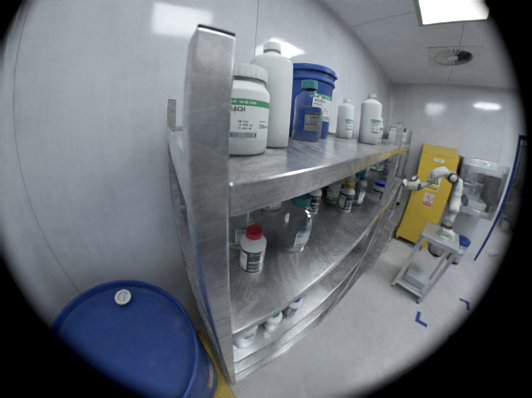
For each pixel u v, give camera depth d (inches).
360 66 53.23
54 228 12.78
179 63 20.97
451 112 54.77
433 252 51.90
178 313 15.55
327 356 22.99
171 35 19.15
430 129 68.02
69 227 14.46
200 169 3.95
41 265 9.29
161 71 19.83
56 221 13.09
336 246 16.13
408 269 42.48
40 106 10.51
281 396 12.64
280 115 10.85
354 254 27.65
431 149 62.13
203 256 4.45
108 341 7.41
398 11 26.29
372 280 50.26
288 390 14.22
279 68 10.15
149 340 10.06
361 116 22.47
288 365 22.05
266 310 8.88
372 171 54.88
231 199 4.70
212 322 5.46
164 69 20.00
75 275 14.31
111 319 10.63
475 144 42.67
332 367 18.96
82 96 14.20
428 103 67.32
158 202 23.03
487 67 22.00
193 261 13.40
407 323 24.25
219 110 3.94
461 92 47.17
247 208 5.10
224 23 23.00
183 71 21.60
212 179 4.19
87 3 10.56
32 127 10.13
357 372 15.01
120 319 11.29
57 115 12.41
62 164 13.68
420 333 17.91
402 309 30.82
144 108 19.67
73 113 13.85
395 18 29.61
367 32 42.30
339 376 15.52
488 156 35.38
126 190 19.88
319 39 36.72
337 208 25.26
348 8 33.23
